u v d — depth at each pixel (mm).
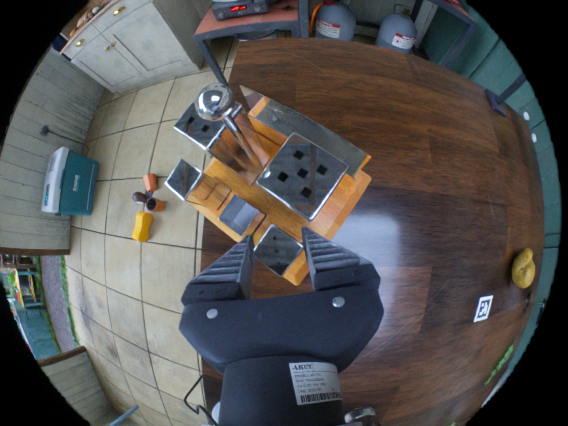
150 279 1013
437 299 214
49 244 909
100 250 1089
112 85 1052
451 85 240
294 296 93
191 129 129
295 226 227
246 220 239
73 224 1163
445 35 568
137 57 852
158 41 770
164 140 1096
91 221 1126
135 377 968
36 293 1280
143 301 1013
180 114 1103
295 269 222
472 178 223
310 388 50
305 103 265
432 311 213
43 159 792
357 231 240
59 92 744
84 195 1043
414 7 577
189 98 1110
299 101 266
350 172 214
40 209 816
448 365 192
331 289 94
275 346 70
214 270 132
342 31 757
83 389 701
